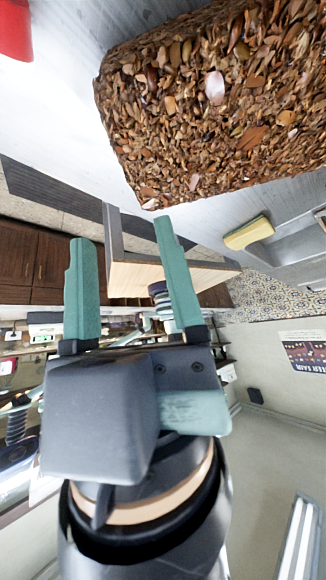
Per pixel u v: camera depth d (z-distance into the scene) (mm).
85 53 108
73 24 98
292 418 1881
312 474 1261
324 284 1061
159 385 58
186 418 53
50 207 984
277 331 2089
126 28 101
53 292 989
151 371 57
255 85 102
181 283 78
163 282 538
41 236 1078
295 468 1326
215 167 153
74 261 100
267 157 148
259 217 295
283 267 624
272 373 2101
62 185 852
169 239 88
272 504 1088
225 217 291
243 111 113
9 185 823
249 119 119
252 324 2348
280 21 81
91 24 98
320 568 793
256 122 123
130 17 97
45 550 878
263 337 2218
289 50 90
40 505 926
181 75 95
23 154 161
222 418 51
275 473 1302
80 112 136
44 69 113
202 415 52
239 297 2536
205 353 58
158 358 61
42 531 896
